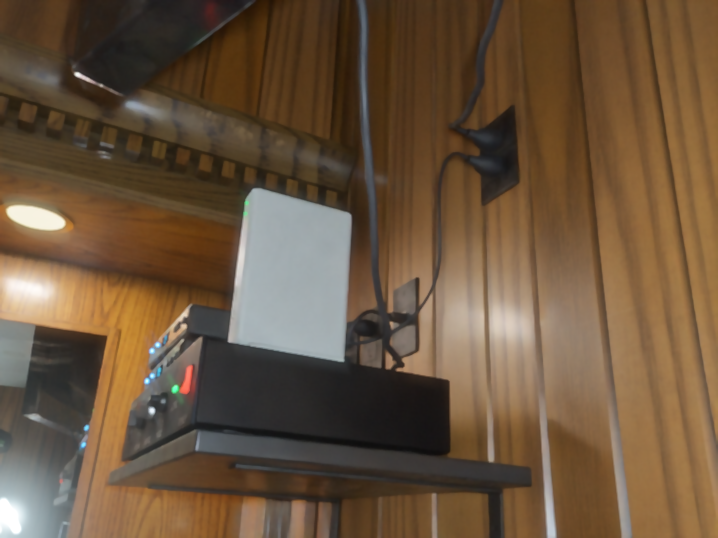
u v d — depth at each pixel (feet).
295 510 3.753
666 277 1.870
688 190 1.867
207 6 1.457
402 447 2.215
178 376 2.226
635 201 2.033
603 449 1.943
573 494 2.011
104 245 4.324
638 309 1.935
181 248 4.309
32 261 4.533
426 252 3.153
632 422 1.871
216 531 4.502
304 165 4.136
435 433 2.284
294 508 3.773
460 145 3.076
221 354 2.028
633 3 2.230
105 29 1.581
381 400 2.229
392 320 3.156
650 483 1.778
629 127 2.123
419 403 2.294
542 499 2.124
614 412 1.950
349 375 2.205
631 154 2.090
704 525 1.620
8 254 4.479
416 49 3.759
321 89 4.663
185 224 3.968
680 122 1.944
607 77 2.266
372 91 4.244
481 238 2.753
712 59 1.891
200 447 1.724
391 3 4.264
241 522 4.573
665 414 1.780
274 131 4.010
